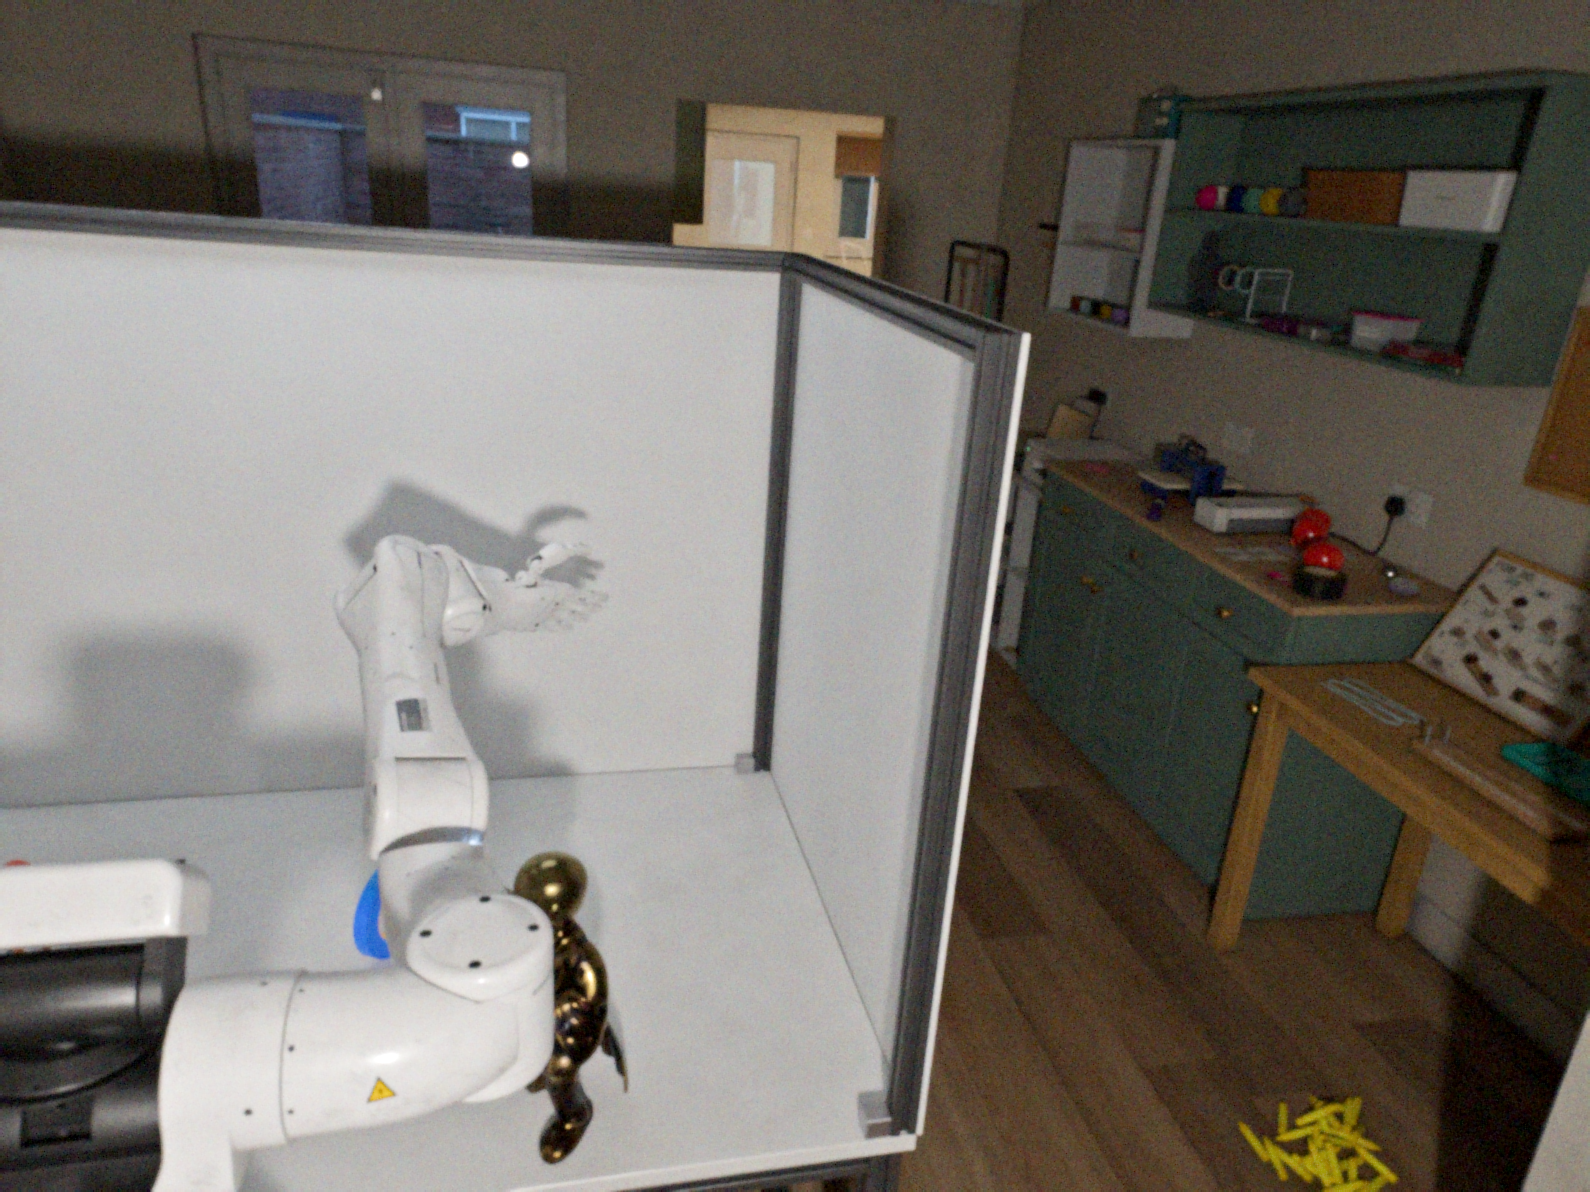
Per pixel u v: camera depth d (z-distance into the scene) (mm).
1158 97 4146
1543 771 2236
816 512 1651
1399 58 3031
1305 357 3391
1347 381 3223
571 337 1689
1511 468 2705
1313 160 3333
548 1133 1216
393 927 849
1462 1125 2419
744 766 1991
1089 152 4310
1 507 1608
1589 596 2465
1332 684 2616
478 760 1008
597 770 1962
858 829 1472
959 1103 2367
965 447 1007
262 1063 672
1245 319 3430
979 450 986
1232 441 3726
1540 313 2523
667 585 1866
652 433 1768
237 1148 686
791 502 1806
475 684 1856
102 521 1642
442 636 1238
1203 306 3678
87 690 1725
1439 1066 2576
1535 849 1999
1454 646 2681
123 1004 664
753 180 9880
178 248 1538
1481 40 2781
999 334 952
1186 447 3573
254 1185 1165
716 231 9966
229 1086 667
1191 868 3231
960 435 1099
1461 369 2591
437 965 728
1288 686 2589
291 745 1825
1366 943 2978
